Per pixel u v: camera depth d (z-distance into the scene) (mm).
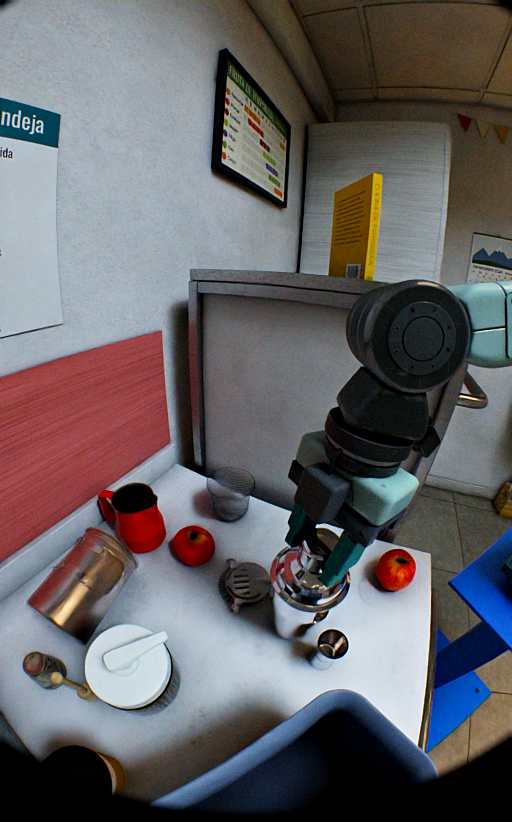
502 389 1345
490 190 1058
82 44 202
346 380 419
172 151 421
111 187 345
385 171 866
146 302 477
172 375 590
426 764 76
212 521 483
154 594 333
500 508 1378
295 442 498
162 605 318
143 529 385
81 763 81
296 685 223
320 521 177
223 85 442
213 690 215
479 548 1174
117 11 207
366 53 784
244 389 514
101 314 397
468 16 411
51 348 332
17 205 236
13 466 294
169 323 546
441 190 797
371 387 168
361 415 165
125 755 128
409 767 80
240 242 716
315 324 415
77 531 392
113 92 278
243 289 434
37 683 169
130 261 421
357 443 170
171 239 491
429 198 829
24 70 167
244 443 556
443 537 1293
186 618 304
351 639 277
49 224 281
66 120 244
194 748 148
